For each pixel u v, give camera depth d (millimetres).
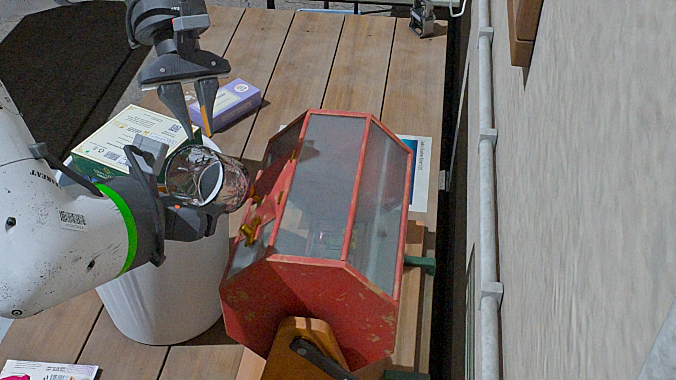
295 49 1850
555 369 547
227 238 1136
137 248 721
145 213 733
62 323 1211
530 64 824
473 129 1628
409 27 1920
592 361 444
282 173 1051
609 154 448
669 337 251
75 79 3083
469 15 2239
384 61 1805
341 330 975
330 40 1881
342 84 1731
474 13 1987
